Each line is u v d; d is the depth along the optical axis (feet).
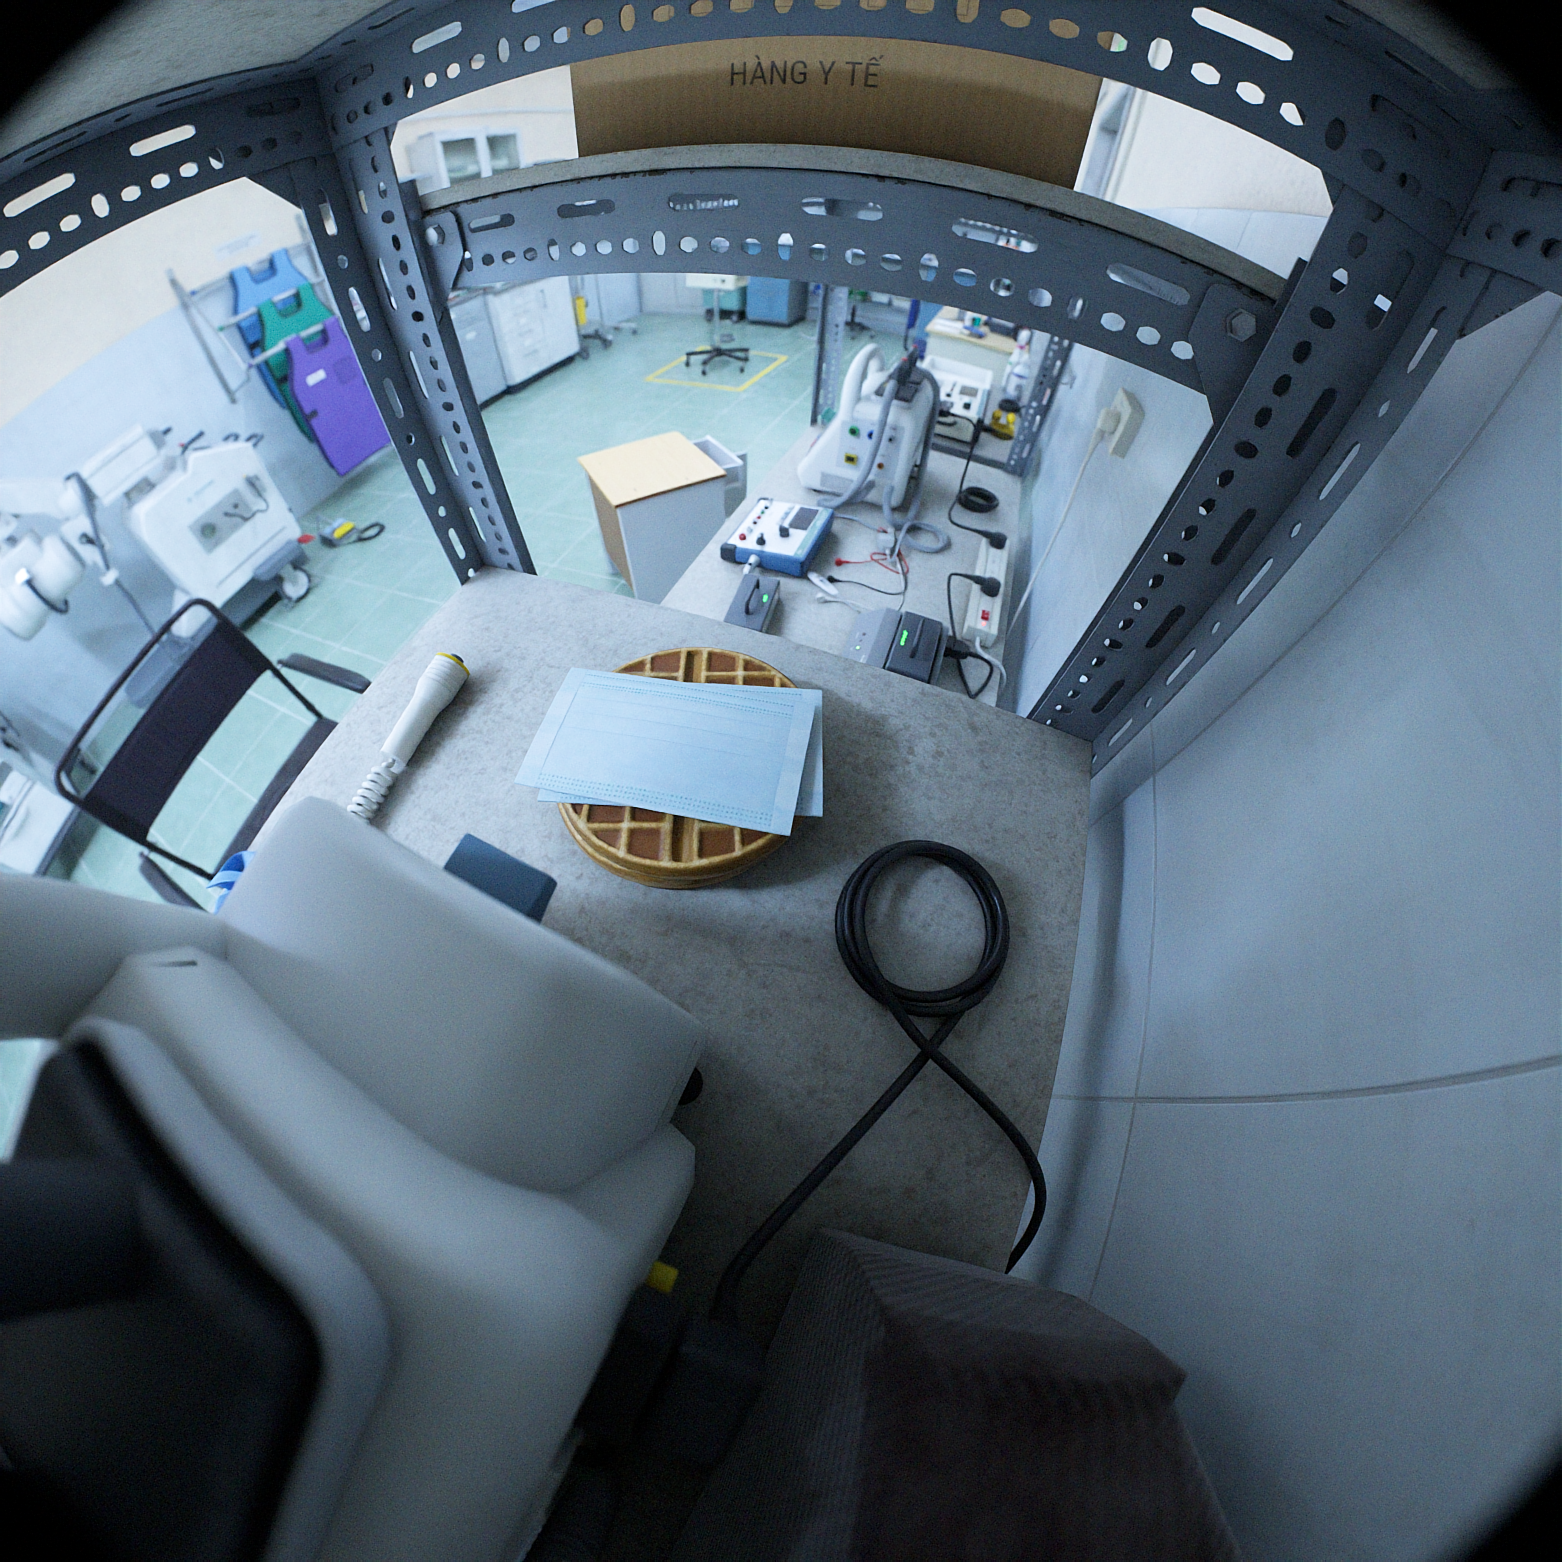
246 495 5.447
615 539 6.065
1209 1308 0.425
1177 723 1.147
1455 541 0.384
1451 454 0.367
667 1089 0.623
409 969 0.331
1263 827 0.751
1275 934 0.647
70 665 4.798
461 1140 0.281
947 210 0.517
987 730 1.281
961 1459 0.222
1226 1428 0.272
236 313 4.817
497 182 0.578
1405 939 0.408
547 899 0.609
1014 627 3.535
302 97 0.303
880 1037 0.921
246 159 0.319
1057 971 0.988
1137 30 0.183
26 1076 2.821
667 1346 0.252
